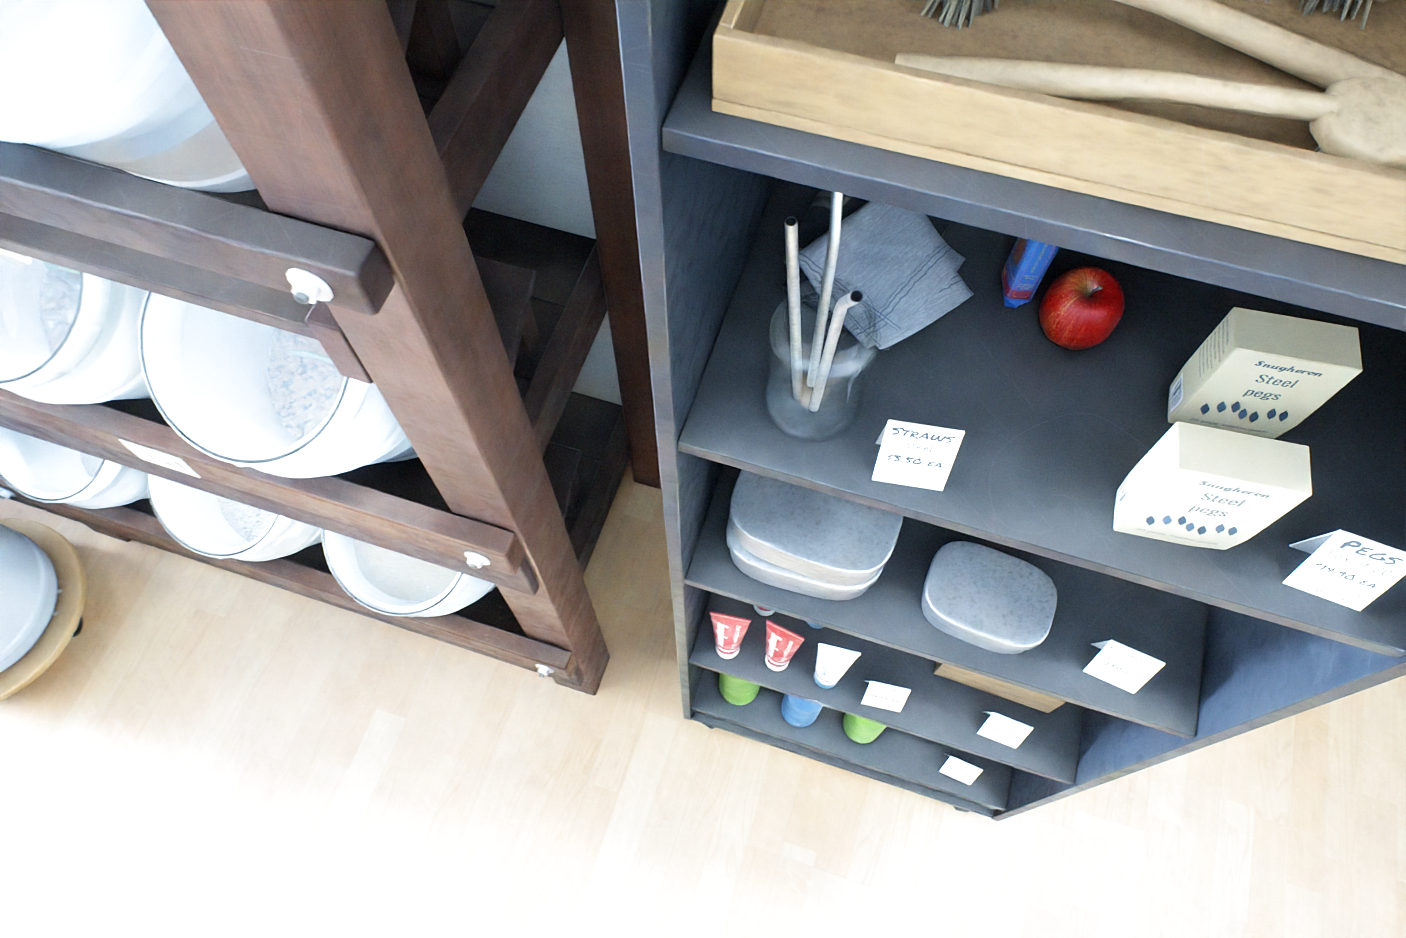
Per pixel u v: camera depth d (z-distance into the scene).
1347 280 0.425
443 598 1.458
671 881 1.759
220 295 0.825
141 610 1.988
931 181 0.451
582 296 1.442
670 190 0.520
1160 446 0.670
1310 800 1.820
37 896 1.750
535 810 1.814
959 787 1.631
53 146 0.671
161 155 0.715
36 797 1.825
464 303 0.793
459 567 1.267
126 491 1.614
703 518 1.084
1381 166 0.395
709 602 1.432
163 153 0.712
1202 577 0.717
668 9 0.426
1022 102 0.413
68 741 1.871
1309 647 0.829
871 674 1.384
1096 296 0.768
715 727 1.774
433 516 1.119
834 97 0.440
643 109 0.453
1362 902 1.742
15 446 1.616
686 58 0.477
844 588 1.006
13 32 0.558
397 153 0.627
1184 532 0.709
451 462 0.977
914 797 1.823
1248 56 0.475
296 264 0.634
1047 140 0.426
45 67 0.572
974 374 0.795
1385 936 1.718
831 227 0.634
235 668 1.934
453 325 0.784
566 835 1.794
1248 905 1.740
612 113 1.138
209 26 0.506
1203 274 0.439
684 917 1.733
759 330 0.815
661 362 0.656
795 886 1.755
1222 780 1.836
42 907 1.742
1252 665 0.920
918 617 1.050
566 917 1.733
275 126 0.566
